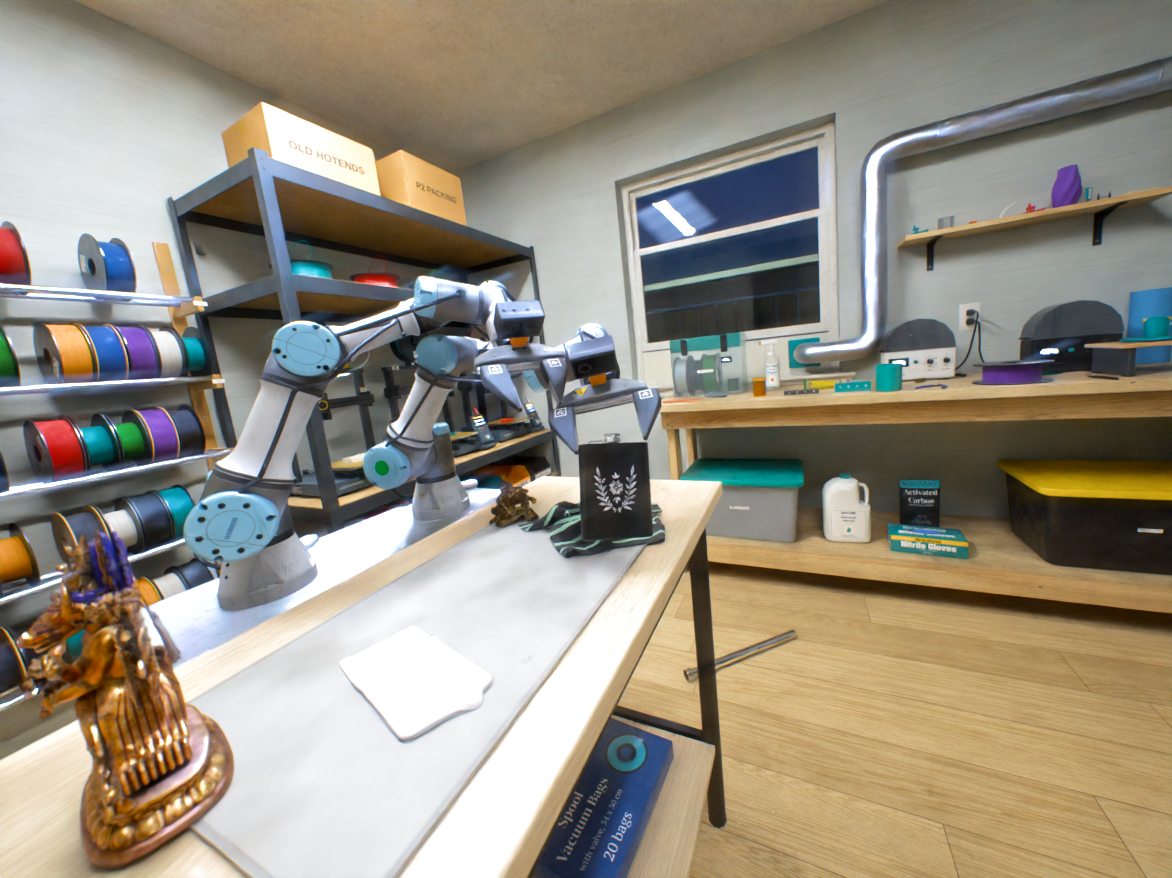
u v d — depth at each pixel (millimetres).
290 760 308
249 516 525
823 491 1814
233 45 1618
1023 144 1645
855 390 1600
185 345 1436
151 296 1388
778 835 916
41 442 1175
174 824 262
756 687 1320
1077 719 1107
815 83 1891
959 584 1540
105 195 1429
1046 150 1621
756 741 1140
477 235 2180
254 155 1289
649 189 2407
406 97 2016
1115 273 1601
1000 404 1400
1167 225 1525
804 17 1779
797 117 1942
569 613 454
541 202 2572
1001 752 1043
